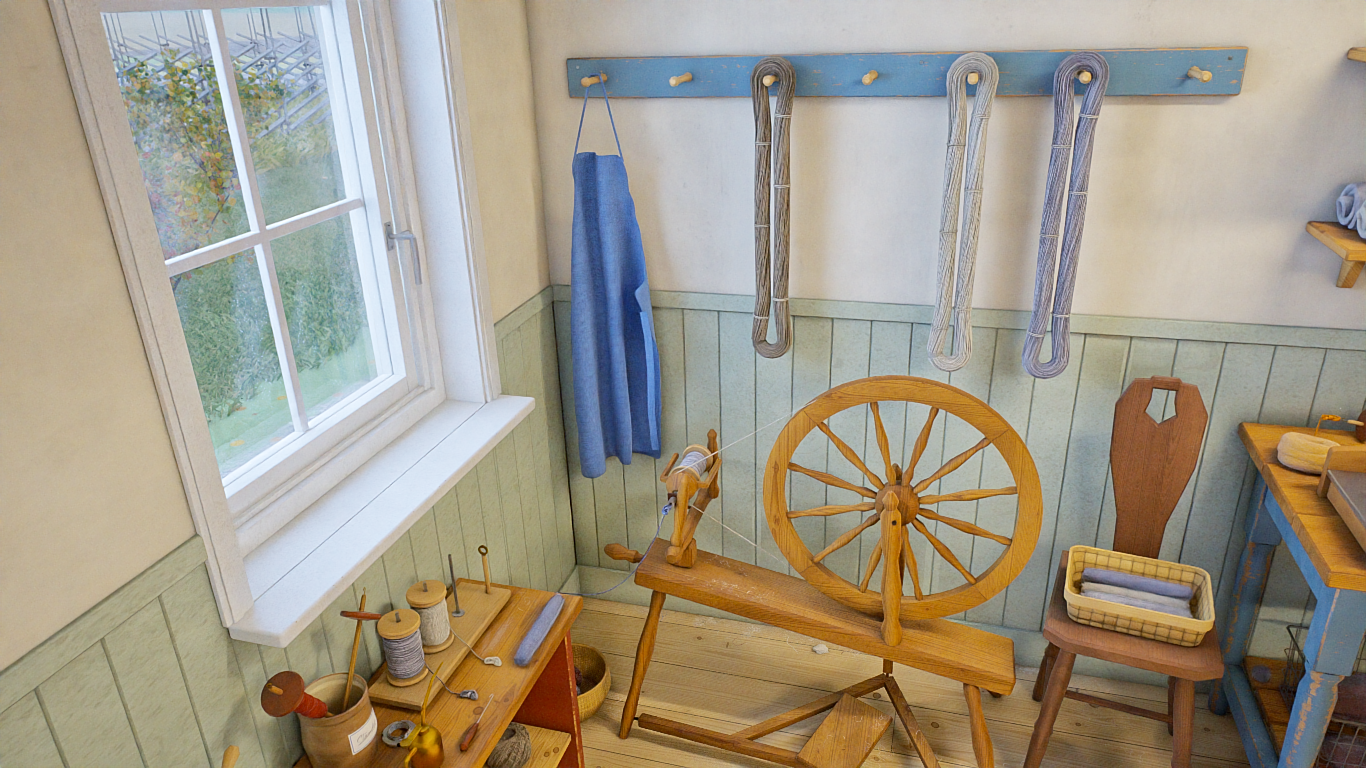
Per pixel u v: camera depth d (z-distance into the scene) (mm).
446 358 2109
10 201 1023
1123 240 1982
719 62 2058
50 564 1107
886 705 2335
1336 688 1693
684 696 2390
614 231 2217
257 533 1587
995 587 1963
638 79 2124
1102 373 2104
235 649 1421
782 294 2160
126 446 1197
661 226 2272
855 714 2175
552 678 2004
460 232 1970
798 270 2215
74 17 1062
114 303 1161
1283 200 1866
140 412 1213
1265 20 1758
